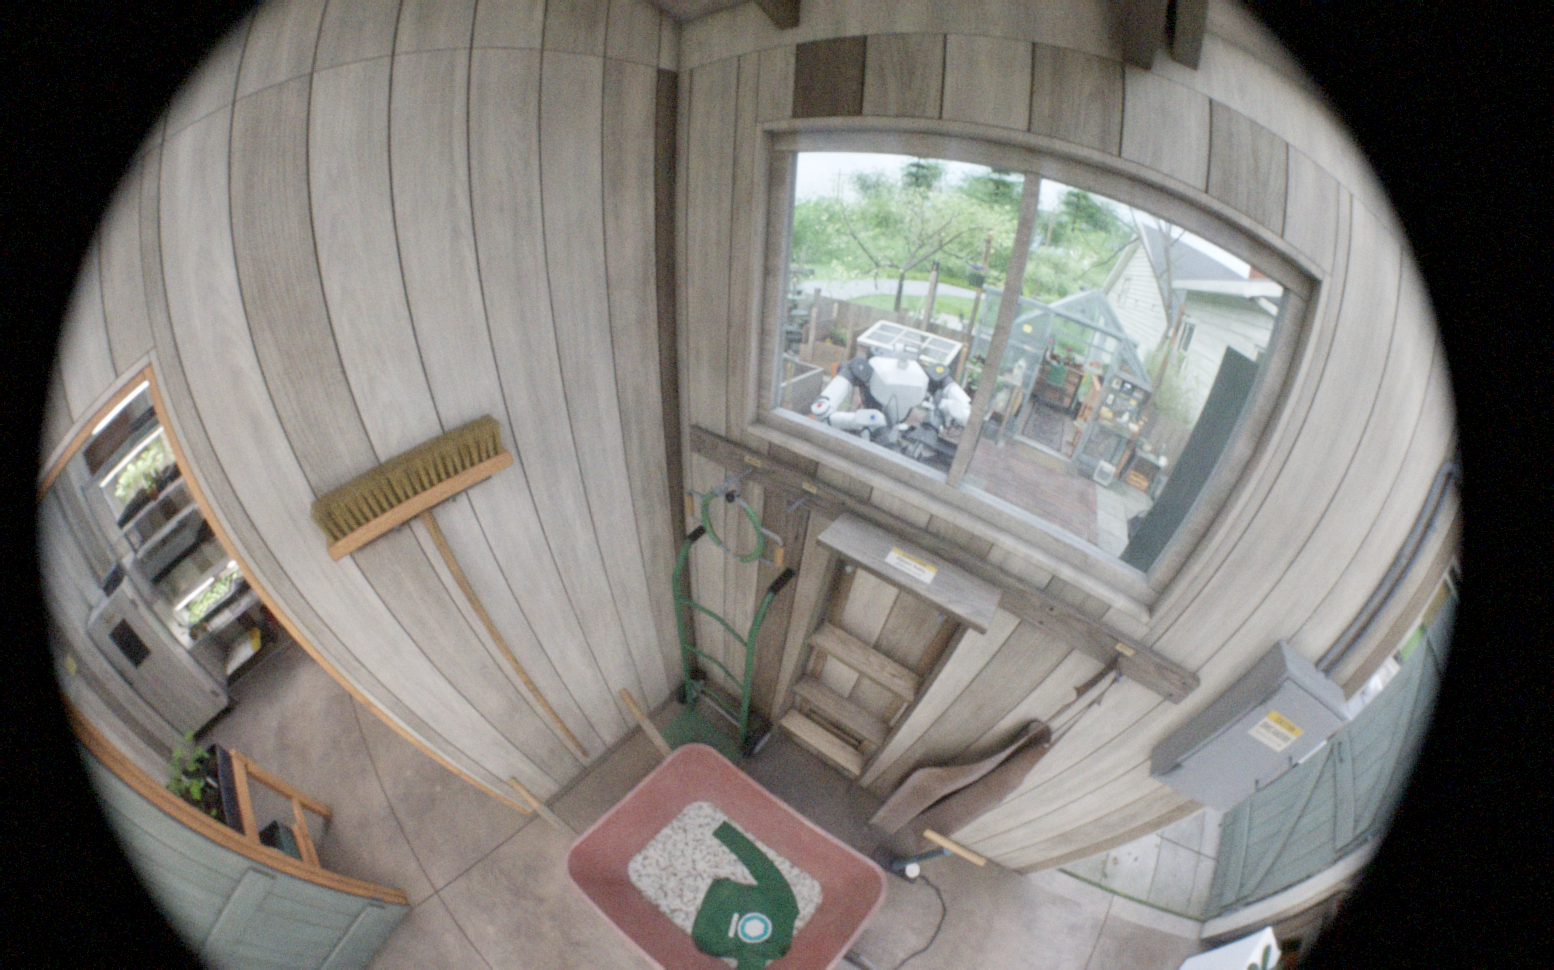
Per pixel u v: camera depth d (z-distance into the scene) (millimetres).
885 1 308
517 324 678
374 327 462
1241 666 404
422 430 614
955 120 402
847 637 1027
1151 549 778
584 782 1533
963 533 766
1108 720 675
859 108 471
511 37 320
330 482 493
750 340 879
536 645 1078
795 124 548
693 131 666
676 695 1799
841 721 1121
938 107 402
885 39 362
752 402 988
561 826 1018
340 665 585
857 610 1074
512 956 840
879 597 999
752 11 421
